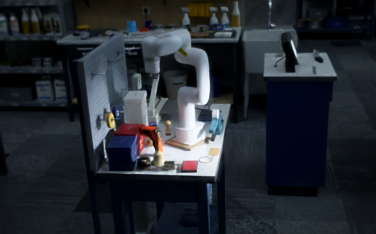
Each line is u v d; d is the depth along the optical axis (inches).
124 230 98.24
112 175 92.19
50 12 234.21
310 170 148.76
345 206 146.14
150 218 144.42
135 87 122.94
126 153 91.44
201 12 220.20
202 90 95.95
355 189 155.20
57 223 143.98
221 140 104.12
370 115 213.96
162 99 123.10
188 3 222.26
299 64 150.54
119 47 106.19
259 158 178.80
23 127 217.73
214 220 127.29
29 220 146.13
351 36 363.99
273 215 143.20
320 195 152.66
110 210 149.51
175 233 122.55
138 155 98.84
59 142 200.27
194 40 200.20
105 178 92.63
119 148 91.00
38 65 229.66
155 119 112.00
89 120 89.33
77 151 191.22
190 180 90.33
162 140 105.39
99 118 94.12
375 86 251.30
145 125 106.14
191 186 92.79
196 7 220.22
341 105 227.20
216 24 212.99
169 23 227.07
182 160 95.86
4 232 140.72
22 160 185.60
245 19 222.37
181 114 100.70
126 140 93.89
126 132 97.65
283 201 150.24
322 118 142.58
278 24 221.17
